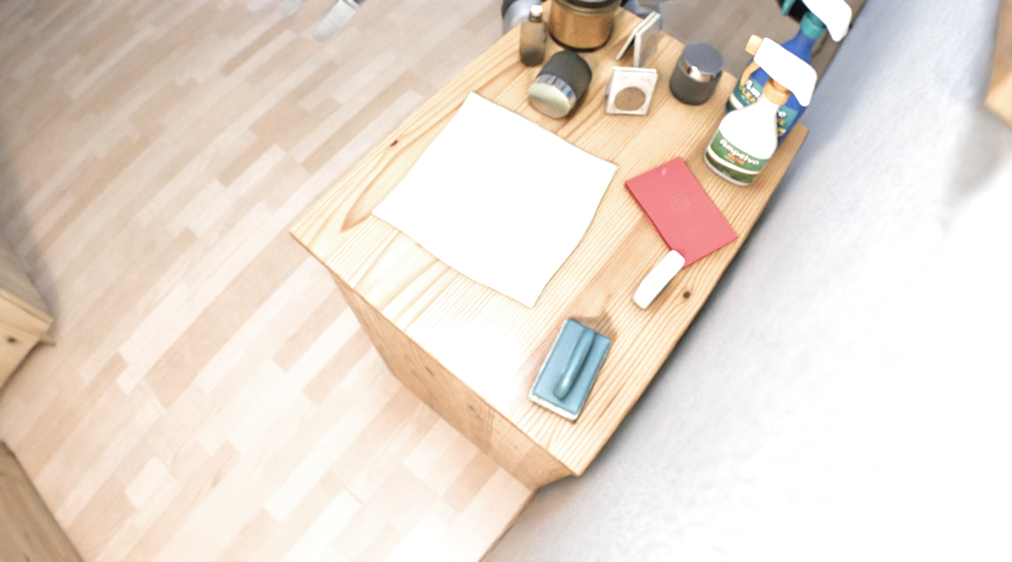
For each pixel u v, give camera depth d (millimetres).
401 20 1942
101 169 1676
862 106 569
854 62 983
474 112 797
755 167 725
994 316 120
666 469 370
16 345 1291
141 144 1716
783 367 283
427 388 1117
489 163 766
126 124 1749
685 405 469
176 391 1414
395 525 1318
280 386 1436
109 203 1627
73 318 1474
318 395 1432
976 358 118
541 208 742
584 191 753
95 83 1826
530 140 781
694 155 790
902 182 271
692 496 276
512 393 654
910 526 104
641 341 683
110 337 1459
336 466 1366
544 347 676
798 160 919
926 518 100
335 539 1296
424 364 876
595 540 405
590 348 646
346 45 1890
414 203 737
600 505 494
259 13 1956
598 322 690
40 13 2007
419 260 713
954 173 202
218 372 1441
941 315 151
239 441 1375
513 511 1342
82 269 1536
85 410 1373
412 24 1935
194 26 1933
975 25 274
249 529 1291
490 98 814
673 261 660
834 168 517
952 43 312
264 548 1275
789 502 172
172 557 1245
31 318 1300
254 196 1648
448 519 1329
